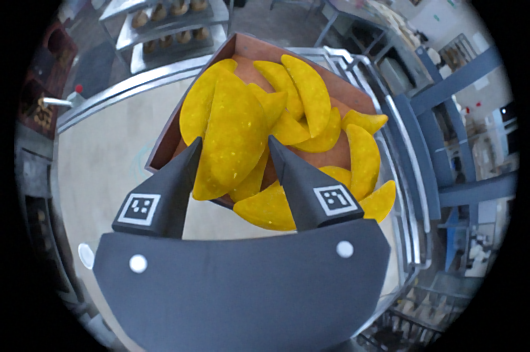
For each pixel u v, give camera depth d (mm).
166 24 924
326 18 2410
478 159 1432
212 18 1023
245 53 272
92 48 1250
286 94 170
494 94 902
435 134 476
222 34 1404
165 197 69
